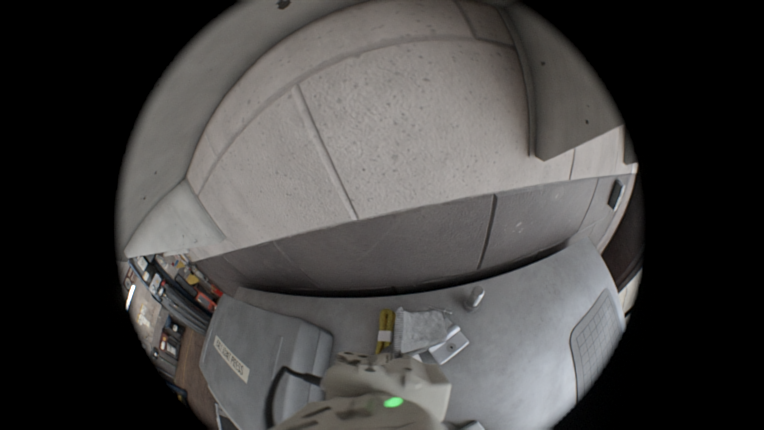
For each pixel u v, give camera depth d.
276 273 0.364
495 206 0.183
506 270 0.293
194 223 0.189
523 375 0.081
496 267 0.282
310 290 0.405
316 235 0.243
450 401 0.108
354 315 0.285
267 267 0.349
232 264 0.396
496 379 0.105
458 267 0.281
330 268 0.307
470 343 0.175
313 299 0.341
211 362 0.104
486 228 0.210
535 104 0.074
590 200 0.118
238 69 0.053
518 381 0.078
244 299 0.399
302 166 0.163
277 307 0.344
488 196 0.175
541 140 0.094
